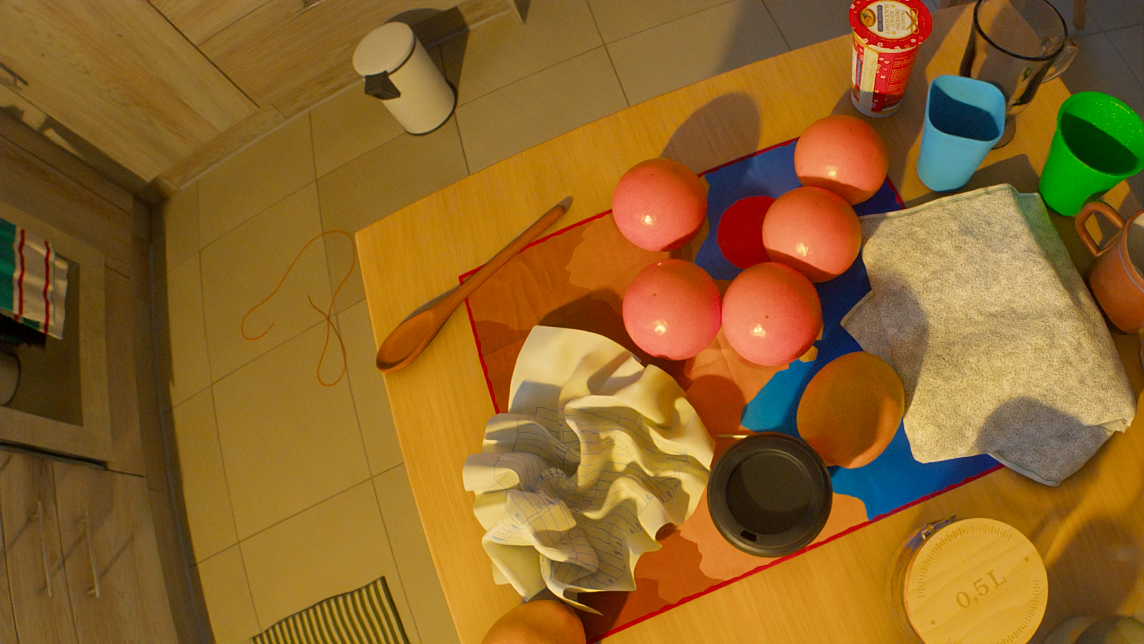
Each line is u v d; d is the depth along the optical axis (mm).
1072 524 542
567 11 1694
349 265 1544
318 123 1633
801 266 524
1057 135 505
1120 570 534
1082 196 540
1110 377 523
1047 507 544
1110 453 553
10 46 850
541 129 1615
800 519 432
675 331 500
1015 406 527
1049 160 540
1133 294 499
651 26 1680
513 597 527
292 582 1392
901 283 561
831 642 523
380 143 1614
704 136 606
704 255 582
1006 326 534
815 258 517
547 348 540
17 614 804
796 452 434
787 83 618
